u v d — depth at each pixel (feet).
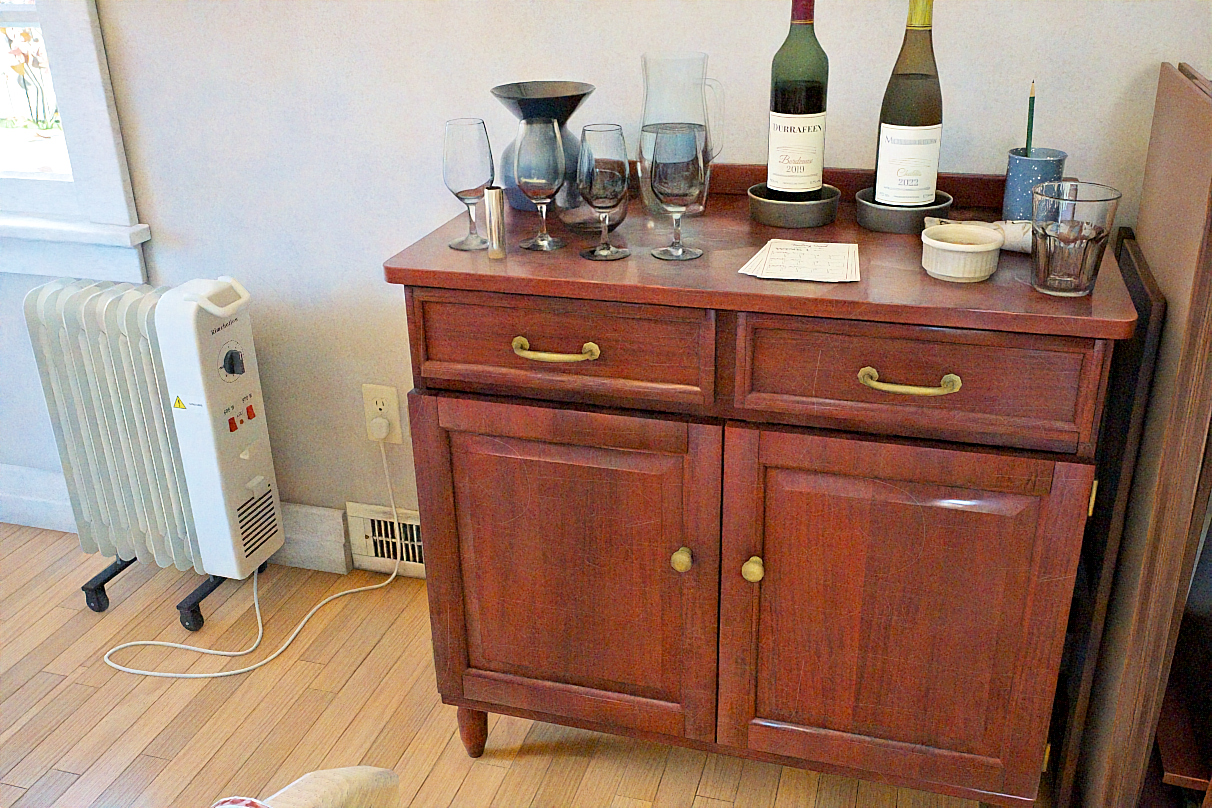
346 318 6.554
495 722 5.922
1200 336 3.844
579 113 5.668
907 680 4.638
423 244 4.758
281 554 7.339
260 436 6.587
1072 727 4.942
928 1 4.509
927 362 4.093
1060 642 4.365
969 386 4.085
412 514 6.981
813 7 4.662
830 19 5.159
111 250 6.757
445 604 5.161
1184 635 5.512
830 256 4.460
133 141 6.473
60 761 5.713
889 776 4.888
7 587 7.191
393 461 6.877
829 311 4.040
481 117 5.823
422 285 4.467
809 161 4.835
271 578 7.228
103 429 6.559
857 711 4.770
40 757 5.743
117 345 6.231
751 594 4.674
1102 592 4.642
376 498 7.030
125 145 6.499
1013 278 4.193
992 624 4.423
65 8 6.184
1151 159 4.731
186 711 6.049
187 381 6.075
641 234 4.836
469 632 5.228
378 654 6.477
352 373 6.699
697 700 4.977
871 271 4.303
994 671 4.516
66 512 7.740
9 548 7.630
